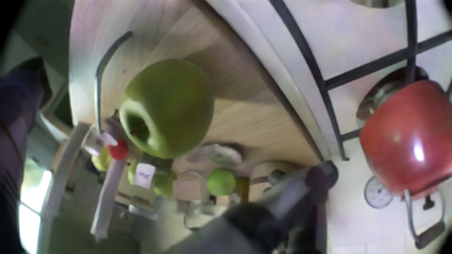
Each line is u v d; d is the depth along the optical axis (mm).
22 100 79
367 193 241
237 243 57
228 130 260
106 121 295
